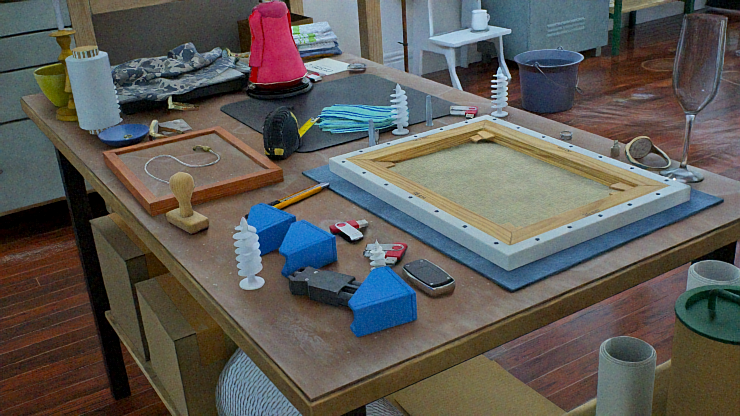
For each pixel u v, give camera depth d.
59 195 2.930
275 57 1.600
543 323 0.879
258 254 0.925
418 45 4.383
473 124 1.333
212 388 1.510
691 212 1.031
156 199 1.143
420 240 1.017
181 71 1.665
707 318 0.627
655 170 1.160
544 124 1.381
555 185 1.125
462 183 1.151
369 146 1.317
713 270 0.787
